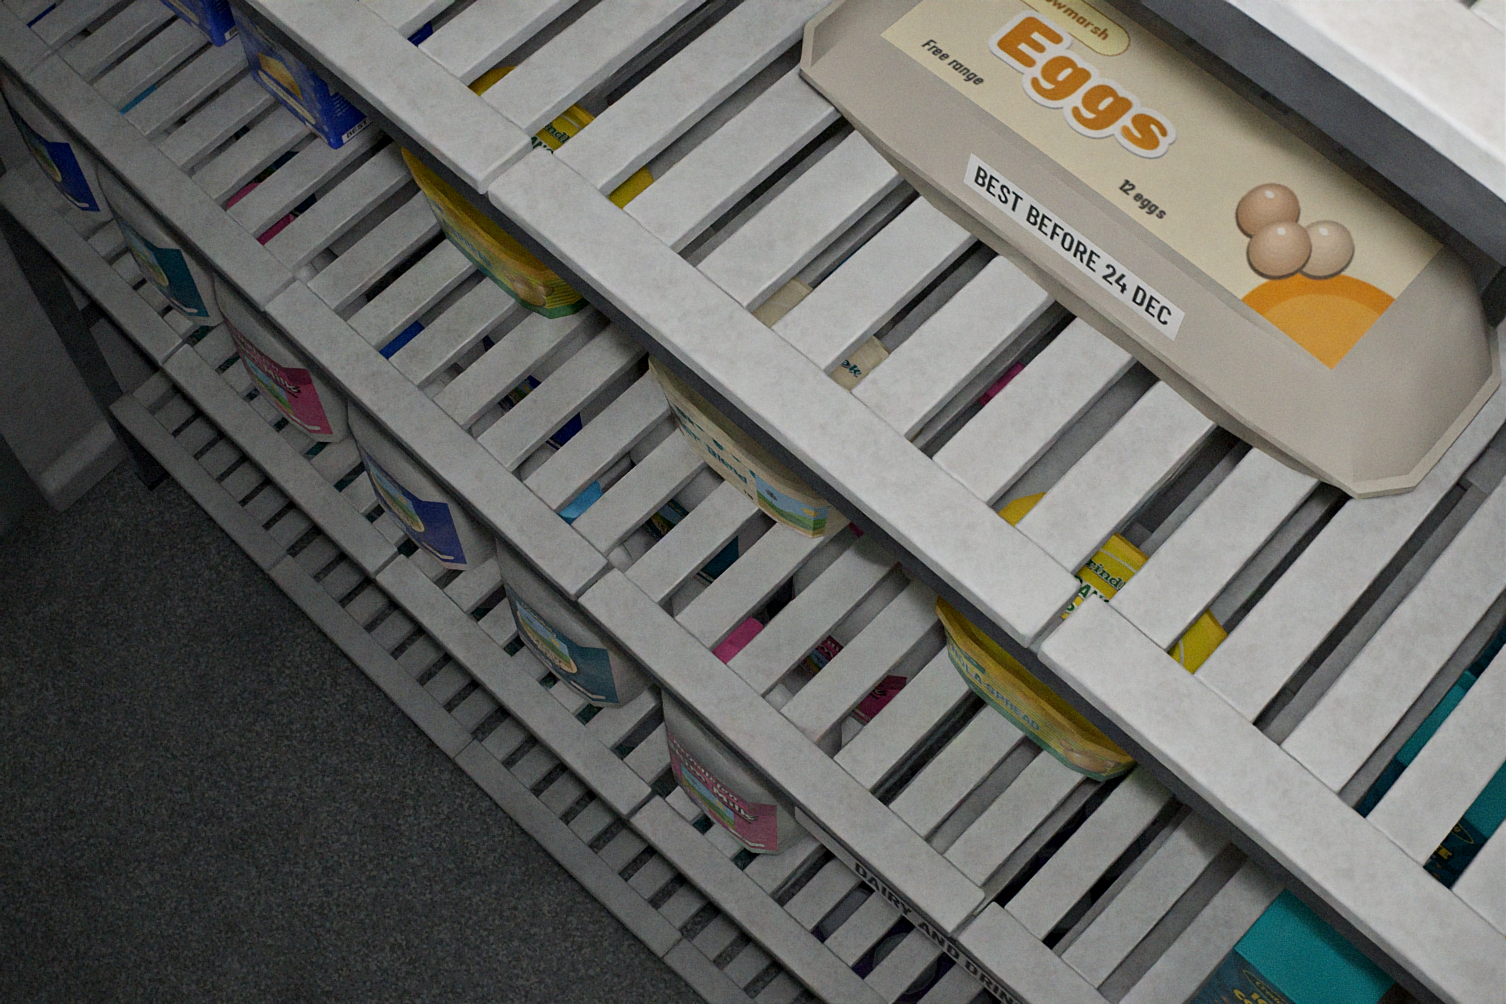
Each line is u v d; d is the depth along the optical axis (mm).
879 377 777
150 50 1375
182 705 2240
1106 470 757
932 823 1110
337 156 1326
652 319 790
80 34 1647
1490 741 703
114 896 2136
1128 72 752
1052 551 742
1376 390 690
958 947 1097
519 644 1914
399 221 1300
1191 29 432
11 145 1936
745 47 852
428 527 1554
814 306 792
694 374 799
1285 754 704
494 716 2229
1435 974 664
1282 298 705
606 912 2125
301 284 1279
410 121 838
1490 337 737
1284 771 700
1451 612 727
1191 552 741
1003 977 1069
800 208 813
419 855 2157
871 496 754
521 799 1979
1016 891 1808
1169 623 728
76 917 2125
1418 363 695
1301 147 735
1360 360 693
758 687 1149
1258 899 1084
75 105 1355
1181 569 738
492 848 2160
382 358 1253
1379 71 392
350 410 1508
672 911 1925
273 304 1273
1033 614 731
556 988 2088
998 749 1129
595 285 806
